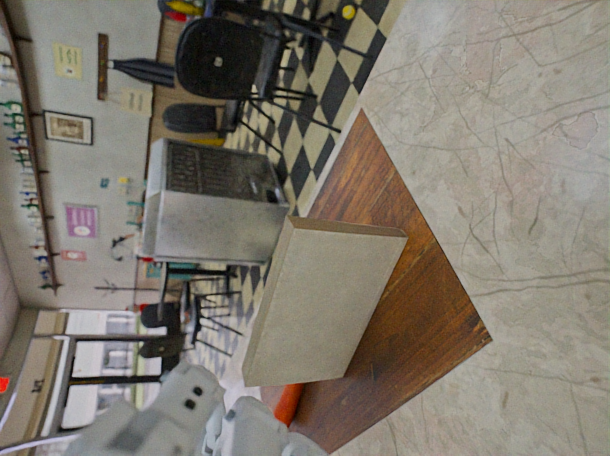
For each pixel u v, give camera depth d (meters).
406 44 0.351
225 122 5.438
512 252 0.231
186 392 0.083
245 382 0.353
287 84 3.102
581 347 0.188
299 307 0.319
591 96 0.195
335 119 2.217
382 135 0.374
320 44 2.534
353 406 0.375
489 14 0.262
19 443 6.185
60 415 6.575
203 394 0.088
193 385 0.088
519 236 0.227
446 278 0.277
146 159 5.608
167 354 3.540
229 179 2.800
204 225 2.658
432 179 0.303
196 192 2.528
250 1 2.731
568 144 0.204
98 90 4.709
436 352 0.279
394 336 0.326
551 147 0.213
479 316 0.248
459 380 0.258
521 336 0.219
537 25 0.227
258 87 2.073
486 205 0.252
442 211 0.289
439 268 0.285
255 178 2.890
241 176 2.893
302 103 2.743
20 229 6.083
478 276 0.253
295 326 0.330
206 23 1.621
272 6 3.787
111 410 0.053
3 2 3.892
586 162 0.194
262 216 2.734
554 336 0.201
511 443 0.217
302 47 2.830
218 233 2.735
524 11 0.236
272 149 3.322
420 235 0.308
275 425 0.102
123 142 5.342
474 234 0.259
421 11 0.334
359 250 0.307
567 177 0.203
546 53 0.220
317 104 2.486
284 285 0.301
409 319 0.311
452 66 0.293
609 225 0.181
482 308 0.247
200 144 3.059
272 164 3.219
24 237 6.224
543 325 0.207
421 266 0.303
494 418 0.229
